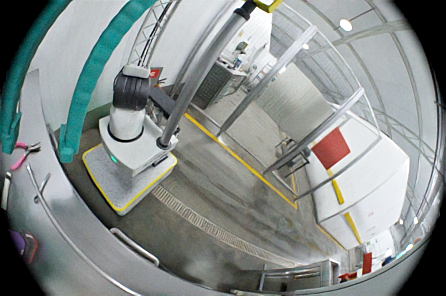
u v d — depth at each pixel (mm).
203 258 900
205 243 1011
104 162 667
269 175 2418
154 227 860
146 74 394
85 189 638
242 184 1812
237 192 1660
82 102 91
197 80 411
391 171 1129
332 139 1568
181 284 154
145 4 62
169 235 889
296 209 2288
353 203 1855
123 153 481
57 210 85
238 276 908
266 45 5163
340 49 3129
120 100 369
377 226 1756
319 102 1404
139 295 91
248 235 1317
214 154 1854
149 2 63
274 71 1399
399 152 993
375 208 1581
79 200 133
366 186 1721
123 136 493
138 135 583
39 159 82
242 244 1208
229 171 1821
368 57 1777
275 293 533
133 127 501
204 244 1000
